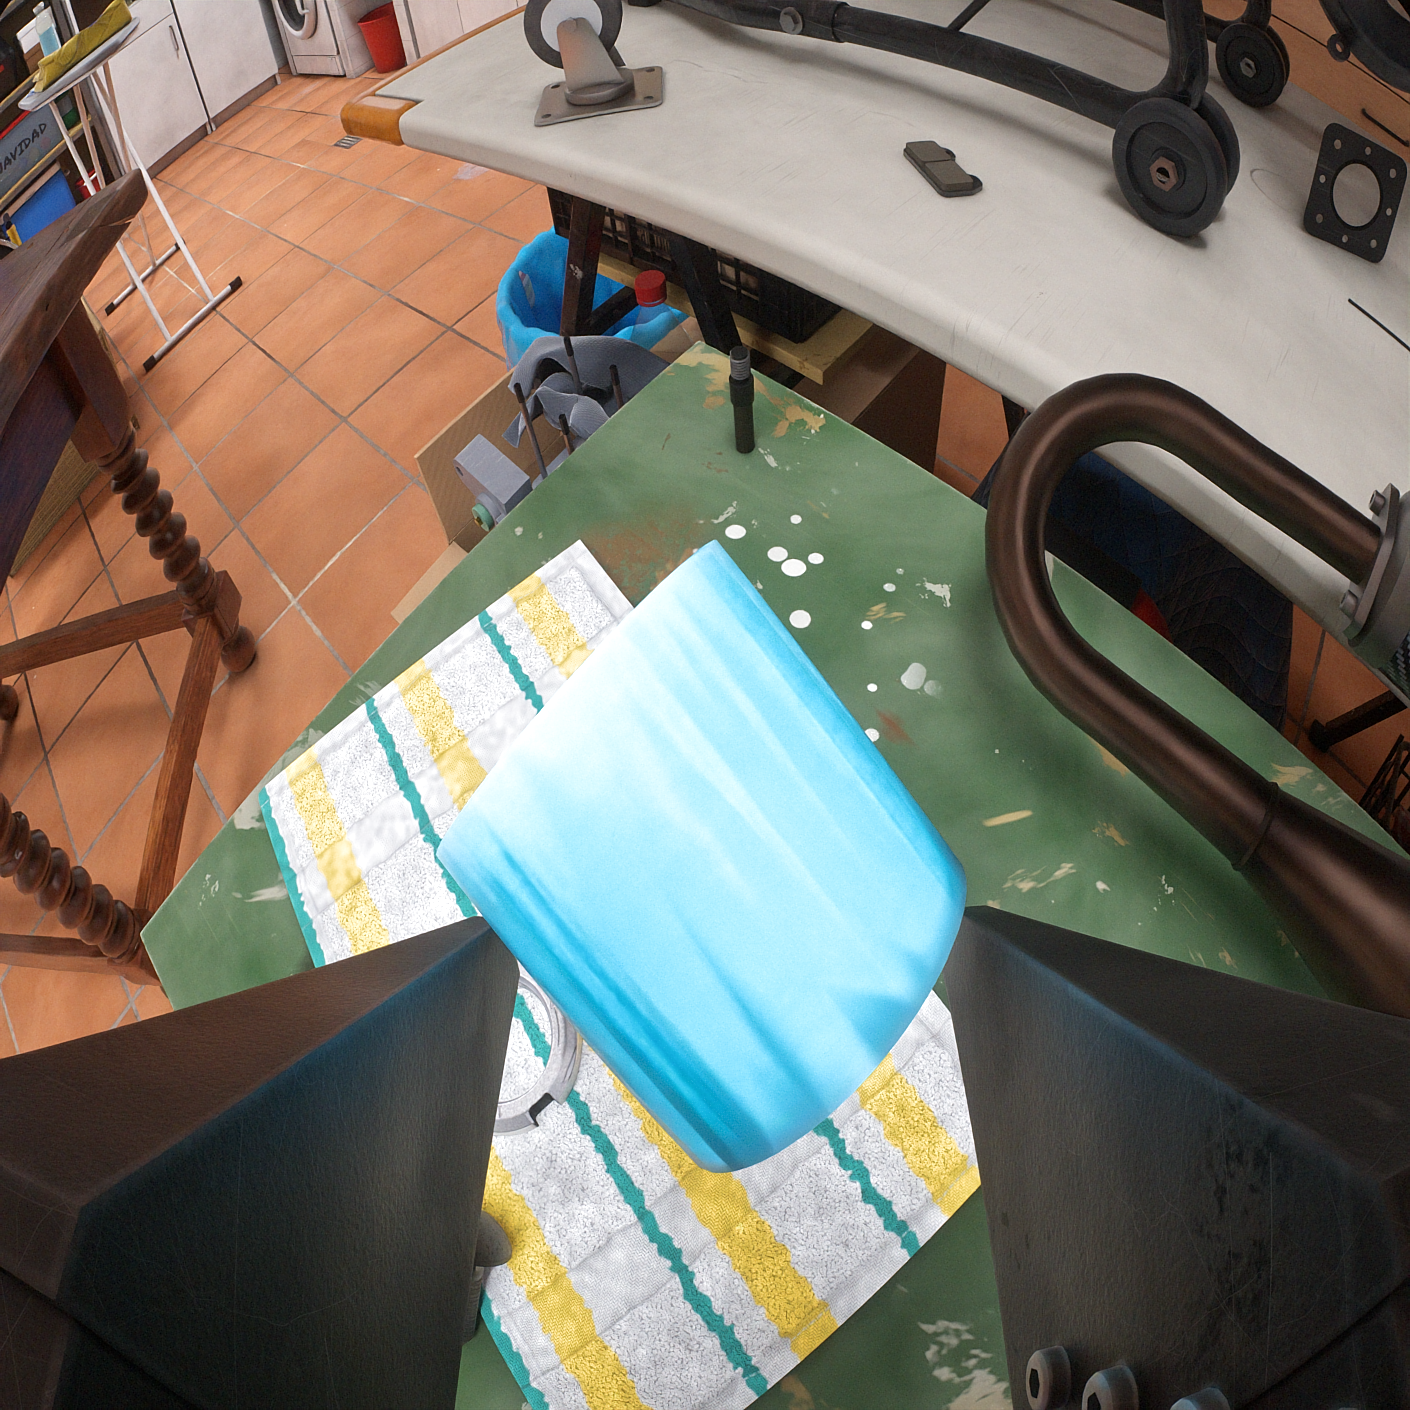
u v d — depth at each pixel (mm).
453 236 1935
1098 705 267
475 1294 241
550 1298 250
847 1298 242
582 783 86
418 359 1674
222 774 1220
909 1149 264
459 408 1569
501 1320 246
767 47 584
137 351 1992
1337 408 340
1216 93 564
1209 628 676
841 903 90
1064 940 88
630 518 412
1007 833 318
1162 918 292
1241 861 242
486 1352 242
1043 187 444
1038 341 366
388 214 2074
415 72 668
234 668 1289
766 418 438
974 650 358
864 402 966
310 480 1530
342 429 1594
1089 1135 63
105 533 1579
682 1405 229
